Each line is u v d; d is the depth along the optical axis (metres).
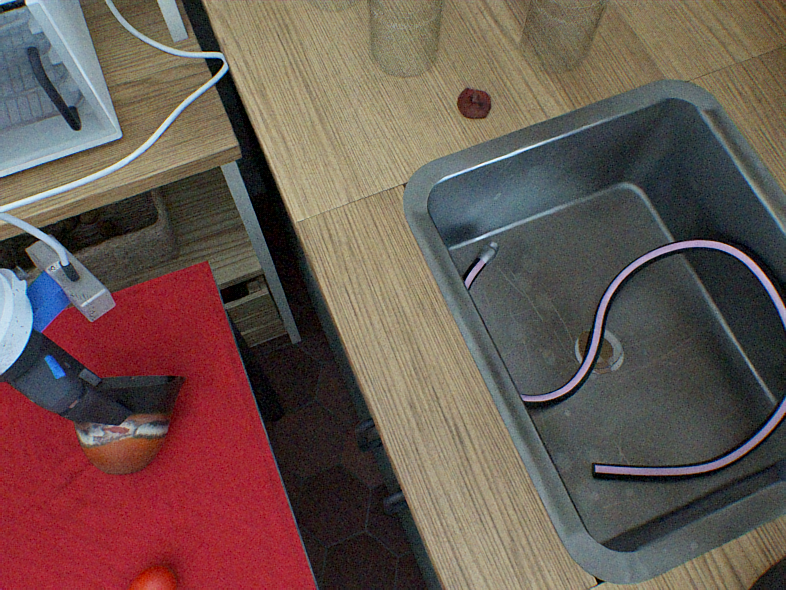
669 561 0.587
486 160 0.734
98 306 0.578
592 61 0.786
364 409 1.114
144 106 0.856
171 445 0.811
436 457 0.620
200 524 0.779
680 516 0.685
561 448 0.799
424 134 0.748
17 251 1.219
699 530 0.596
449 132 0.749
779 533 0.597
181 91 0.865
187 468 0.802
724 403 0.819
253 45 0.792
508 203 0.844
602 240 0.899
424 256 0.692
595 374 0.832
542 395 0.807
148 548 0.769
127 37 0.896
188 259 1.217
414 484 0.611
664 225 0.904
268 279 1.257
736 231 0.775
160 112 0.853
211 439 0.814
